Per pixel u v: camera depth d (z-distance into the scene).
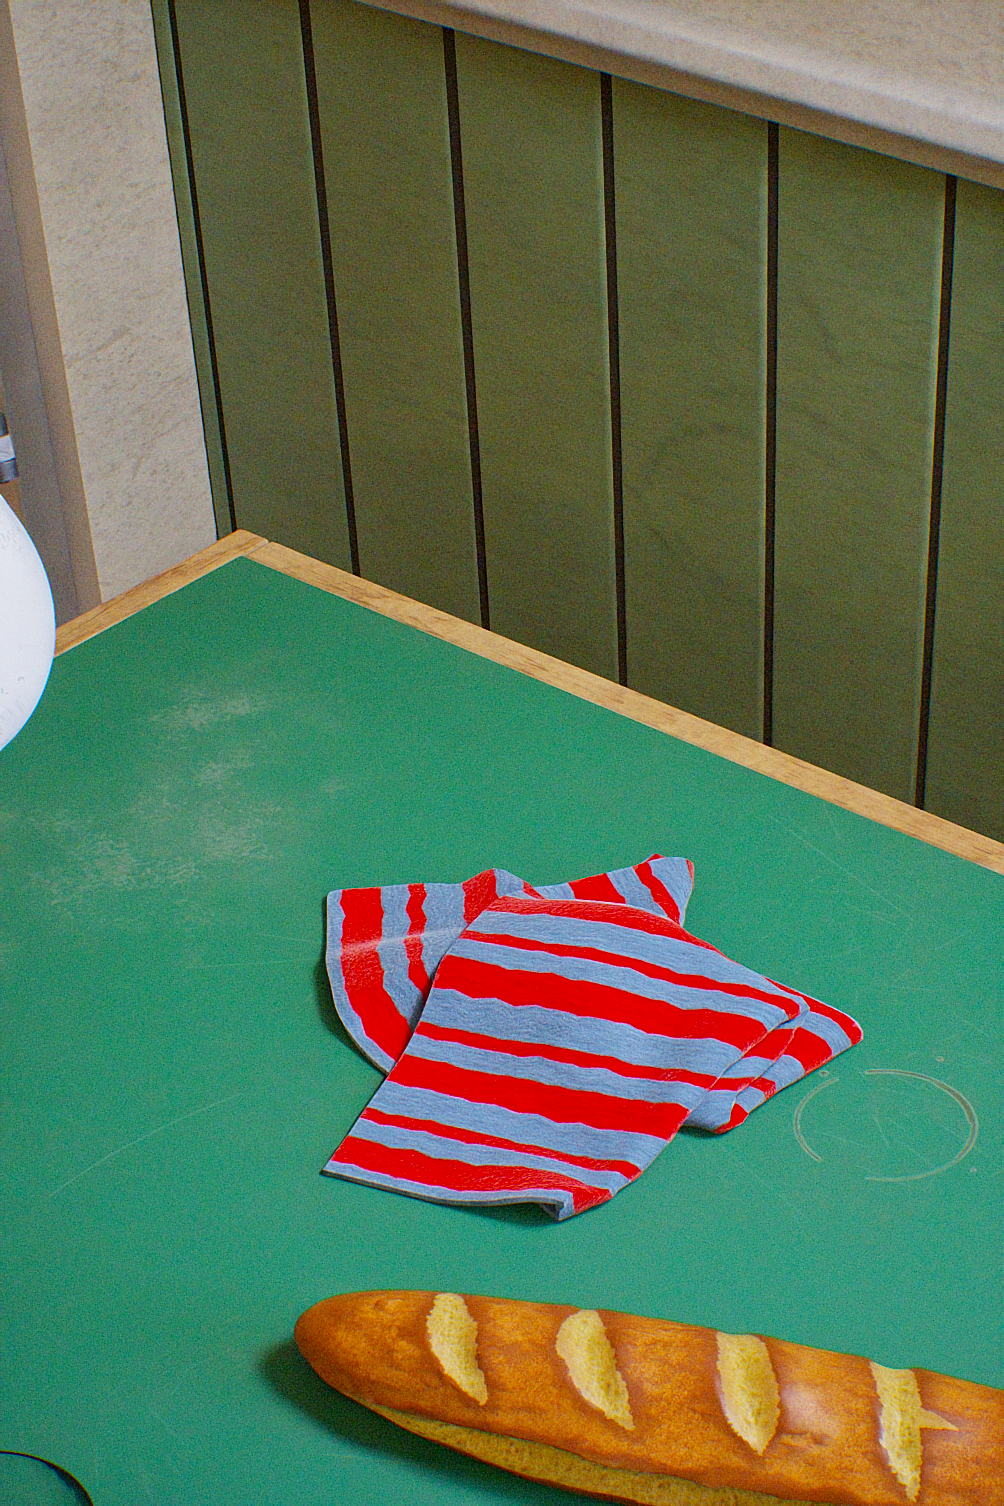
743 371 1.682
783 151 1.576
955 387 1.594
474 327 1.797
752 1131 1.261
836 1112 1.268
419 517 1.926
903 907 1.367
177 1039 1.316
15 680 0.863
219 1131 1.271
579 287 1.724
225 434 2.003
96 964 1.355
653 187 1.646
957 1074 1.283
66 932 1.373
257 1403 1.155
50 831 1.430
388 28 1.702
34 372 1.912
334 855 1.409
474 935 1.313
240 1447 1.138
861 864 1.392
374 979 1.315
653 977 1.285
